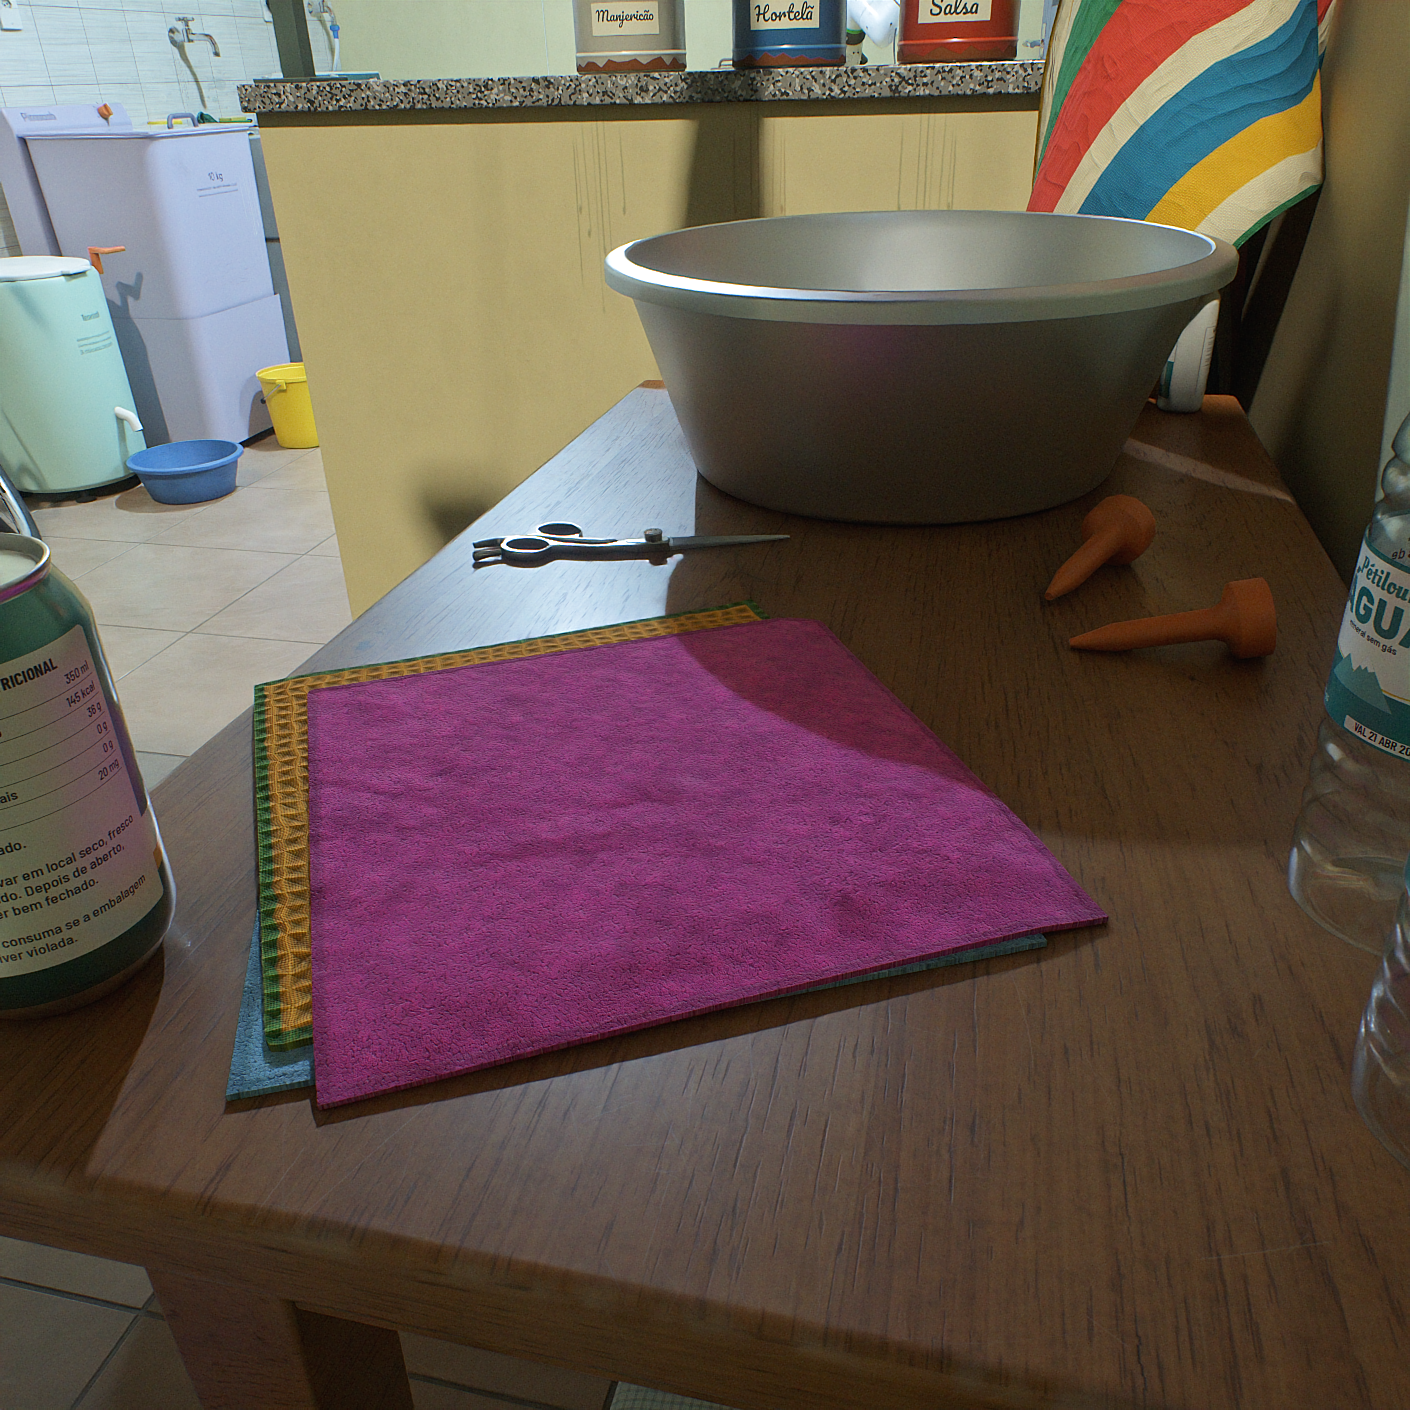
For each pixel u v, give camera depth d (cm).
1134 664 49.3
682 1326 24.4
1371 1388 22.6
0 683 27.9
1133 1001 31.8
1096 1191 26.6
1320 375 76.6
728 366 61.5
